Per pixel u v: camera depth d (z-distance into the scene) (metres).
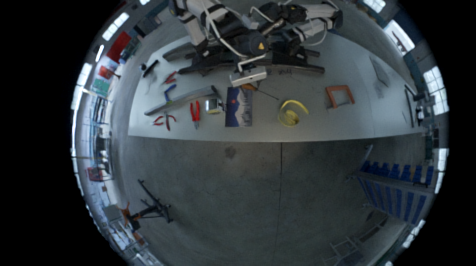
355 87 0.498
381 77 0.509
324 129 0.471
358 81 0.504
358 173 0.977
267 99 0.495
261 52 0.222
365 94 0.491
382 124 0.461
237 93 0.499
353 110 0.479
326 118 0.477
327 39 0.556
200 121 0.490
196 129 0.476
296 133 0.472
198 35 0.310
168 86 0.529
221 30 0.177
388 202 0.446
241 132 0.478
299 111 0.484
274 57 0.487
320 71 0.499
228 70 0.522
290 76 0.509
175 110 0.503
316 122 0.476
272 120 0.482
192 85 0.519
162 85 0.534
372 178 0.708
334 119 0.476
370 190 0.800
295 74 0.510
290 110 0.472
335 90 0.490
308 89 0.498
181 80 0.529
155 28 2.015
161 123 0.485
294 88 0.499
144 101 0.529
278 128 0.477
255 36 0.186
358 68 0.520
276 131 0.475
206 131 0.483
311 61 0.522
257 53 0.217
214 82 0.515
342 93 0.493
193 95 0.470
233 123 0.481
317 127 0.473
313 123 0.476
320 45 0.543
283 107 0.488
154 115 0.507
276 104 0.491
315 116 0.480
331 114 0.479
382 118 0.466
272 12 0.204
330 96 0.474
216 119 0.489
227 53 0.541
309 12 0.207
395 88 0.501
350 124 0.470
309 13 0.212
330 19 0.237
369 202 0.905
